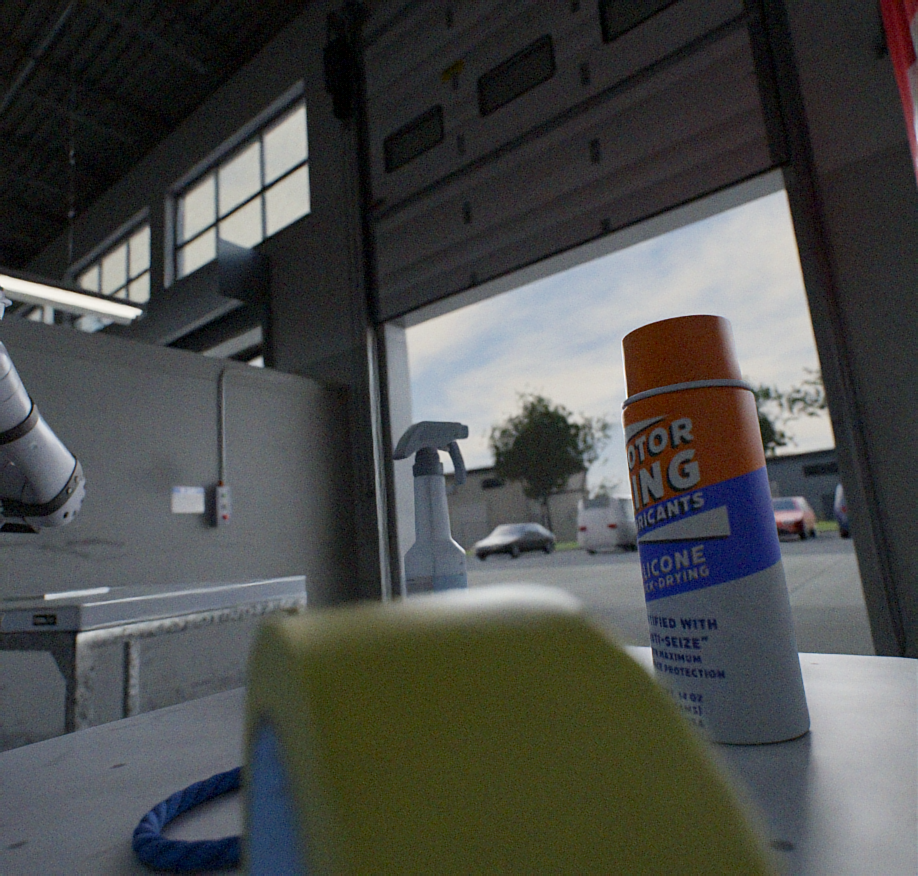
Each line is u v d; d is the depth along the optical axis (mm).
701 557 344
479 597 103
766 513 352
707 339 369
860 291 2798
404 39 4769
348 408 4876
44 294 4480
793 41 3078
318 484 4502
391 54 4847
